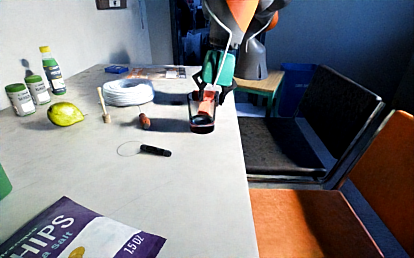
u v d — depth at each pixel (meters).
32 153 0.490
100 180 0.419
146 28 2.083
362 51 2.188
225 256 0.296
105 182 0.414
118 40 1.504
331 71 0.973
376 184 0.618
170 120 0.639
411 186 0.526
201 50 3.837
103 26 1.303
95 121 0.626
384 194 0.588
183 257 0.294
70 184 0.408
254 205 0.694
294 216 0.660
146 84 0.755
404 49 2.168
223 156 0.491
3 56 0.700
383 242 1.070
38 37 0.834
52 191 0.393
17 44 0.748
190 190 0.400
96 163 0.463
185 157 0.486
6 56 0.710
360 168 0.685
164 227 0.333
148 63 2.171
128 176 0.430
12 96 0.606
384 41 2.137
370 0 1.970
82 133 0.568
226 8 0.578
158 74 1.037
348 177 0.749
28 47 0.791
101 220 0.300
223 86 0.694
